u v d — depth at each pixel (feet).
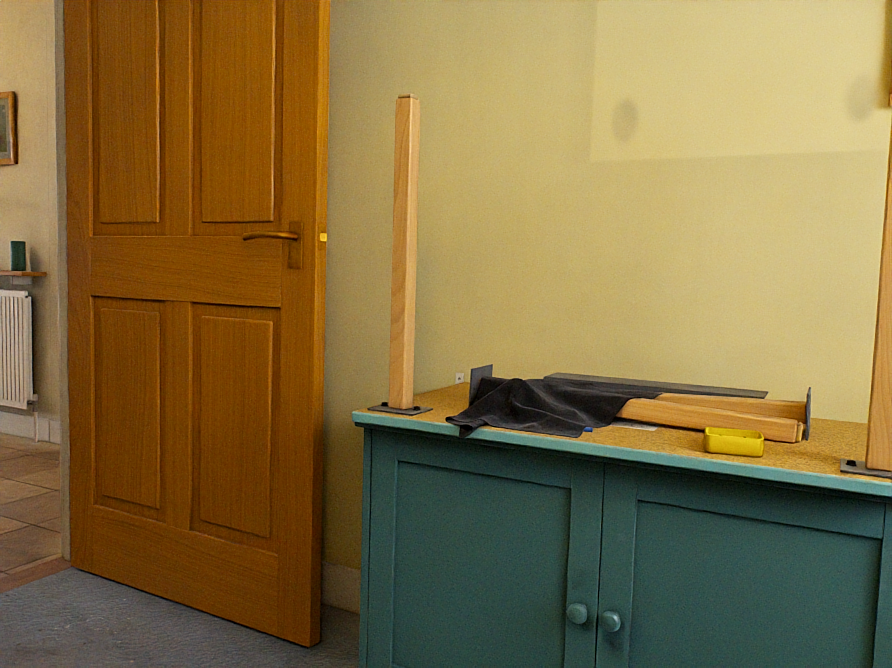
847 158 4.813
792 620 3.851
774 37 4.965
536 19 5.705
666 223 5.354
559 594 4.429
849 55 4.774
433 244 6.224
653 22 5.313
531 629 4.525
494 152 5.926
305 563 6.050
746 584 3.944
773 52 4.973
